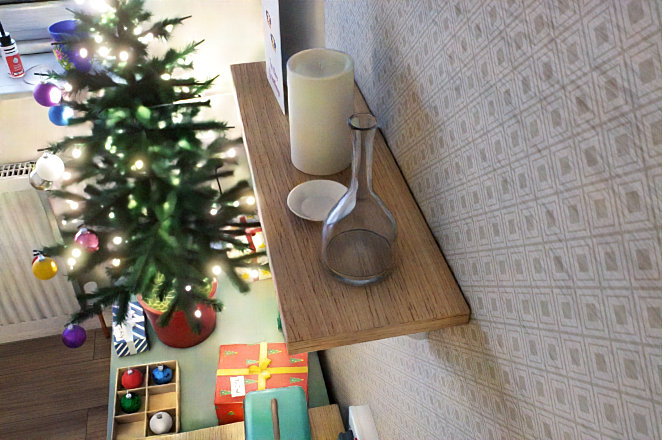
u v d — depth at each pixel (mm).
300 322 549
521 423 491
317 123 664
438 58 556
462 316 561
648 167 305
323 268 599
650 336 322
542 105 394
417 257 610
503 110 447
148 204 1382
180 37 1723
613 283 347
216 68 1800
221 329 1682
